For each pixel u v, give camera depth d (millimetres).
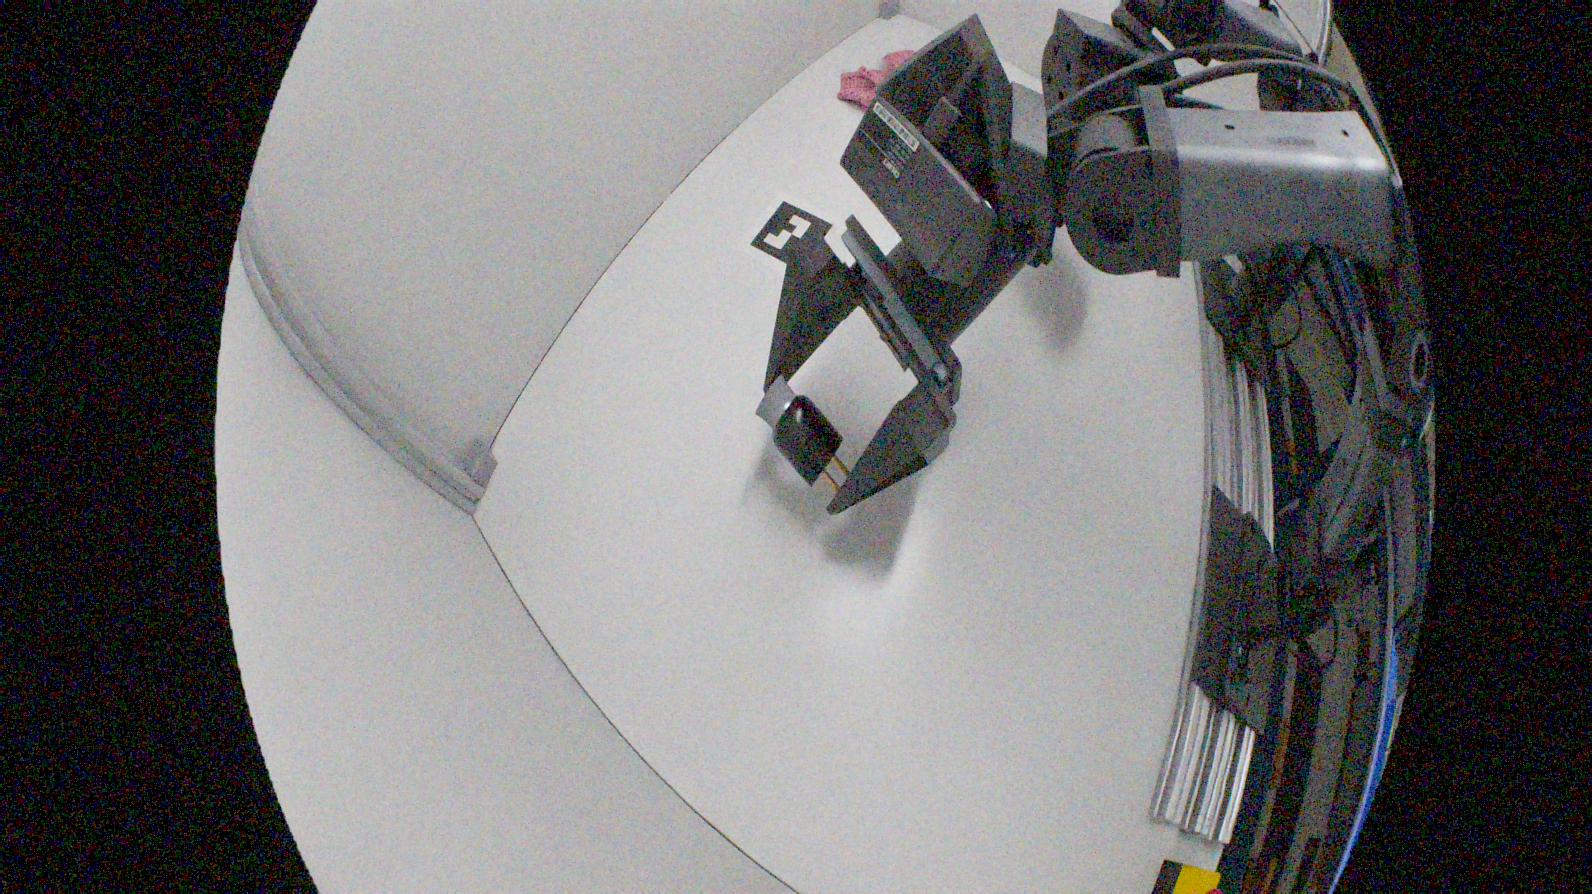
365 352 180
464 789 97
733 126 540
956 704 296
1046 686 298
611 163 382
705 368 397
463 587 222
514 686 199
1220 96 398
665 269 443
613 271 445
